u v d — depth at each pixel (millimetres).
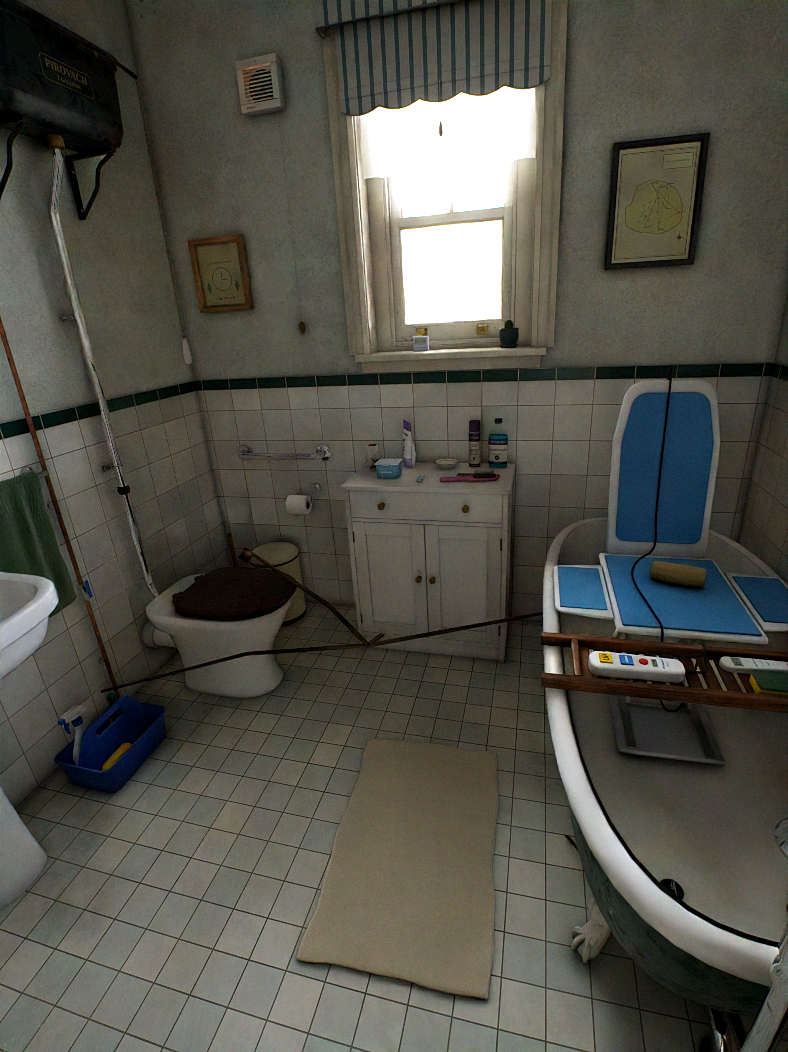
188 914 1327
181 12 1914
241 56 1924
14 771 1653
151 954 1240
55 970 1212
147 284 2158
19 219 1597
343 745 1848
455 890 1343
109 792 1699
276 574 2138
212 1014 1120
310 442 2460
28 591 1340
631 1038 1038
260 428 2498
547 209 1859
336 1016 1107
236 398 2469
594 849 844
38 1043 1077
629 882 778
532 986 1138
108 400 1974
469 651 2273
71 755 1765
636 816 1318
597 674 1197
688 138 1663
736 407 1954
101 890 1395
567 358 2047
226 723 1984
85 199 1833
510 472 2123
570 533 2033
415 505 2050
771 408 1868
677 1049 1015
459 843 1468
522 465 2248
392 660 2295
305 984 1168
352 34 1784
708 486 1668
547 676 1187
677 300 1878
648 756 1495
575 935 1204
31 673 1705
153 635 2208
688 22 1578
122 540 2080
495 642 2198
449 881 1367
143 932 1289
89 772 1666
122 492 1993
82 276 1841
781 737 1416
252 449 2553
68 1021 1114
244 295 2241
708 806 1329
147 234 2141
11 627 1145
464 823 1526
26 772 1695
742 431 1979
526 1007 1102
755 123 1631
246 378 2414
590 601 1501
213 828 1562
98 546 1963
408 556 2153
